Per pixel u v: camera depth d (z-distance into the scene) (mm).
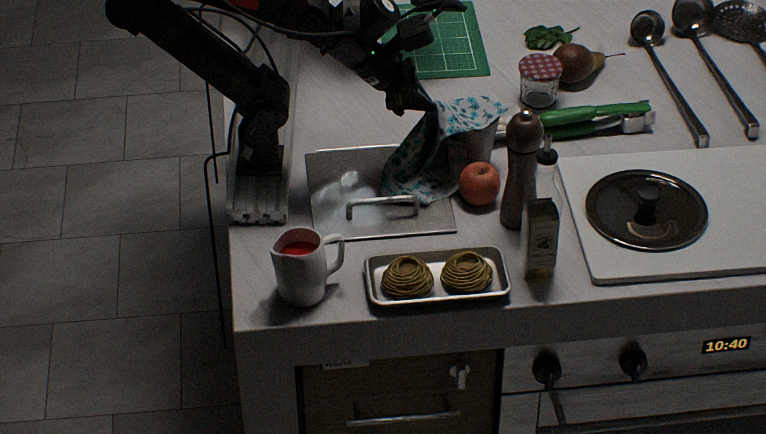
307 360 1943
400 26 1994
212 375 3084
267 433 2031
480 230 2050
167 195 3567
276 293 1948
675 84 2338
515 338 1965
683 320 1984
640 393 2090
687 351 2042
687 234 2014
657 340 2019
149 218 3498
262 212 2047
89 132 3776
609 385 2070
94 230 3462
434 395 2066
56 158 3688
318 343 1925
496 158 2182
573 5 2530
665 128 2242
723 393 2114
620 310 1955
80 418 2985
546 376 2005
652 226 2029
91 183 3606
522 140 1944
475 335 1951
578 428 2046
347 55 1973
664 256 1986
